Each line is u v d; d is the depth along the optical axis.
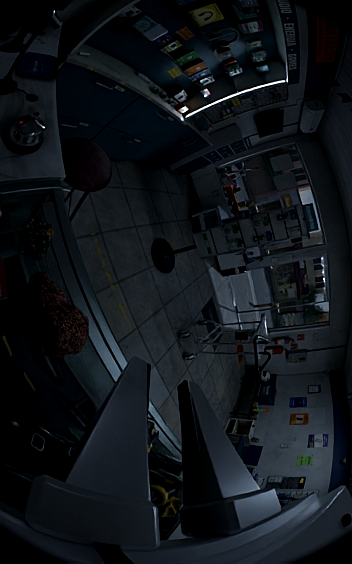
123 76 0.567
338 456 1.276
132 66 0.631
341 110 0.874
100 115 0.812
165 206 2.307
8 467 0.066
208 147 2.095
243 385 4.072
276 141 2.397
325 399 2.620
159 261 1.982
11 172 0.180
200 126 1.466
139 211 1.860
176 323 2.110
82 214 1.269
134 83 0.650
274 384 3.393
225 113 1.444
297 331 3.446
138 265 1.741
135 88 0.659
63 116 0.658
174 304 2.138
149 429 0.277
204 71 0.748
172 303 2.108
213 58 0.648
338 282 2.703
